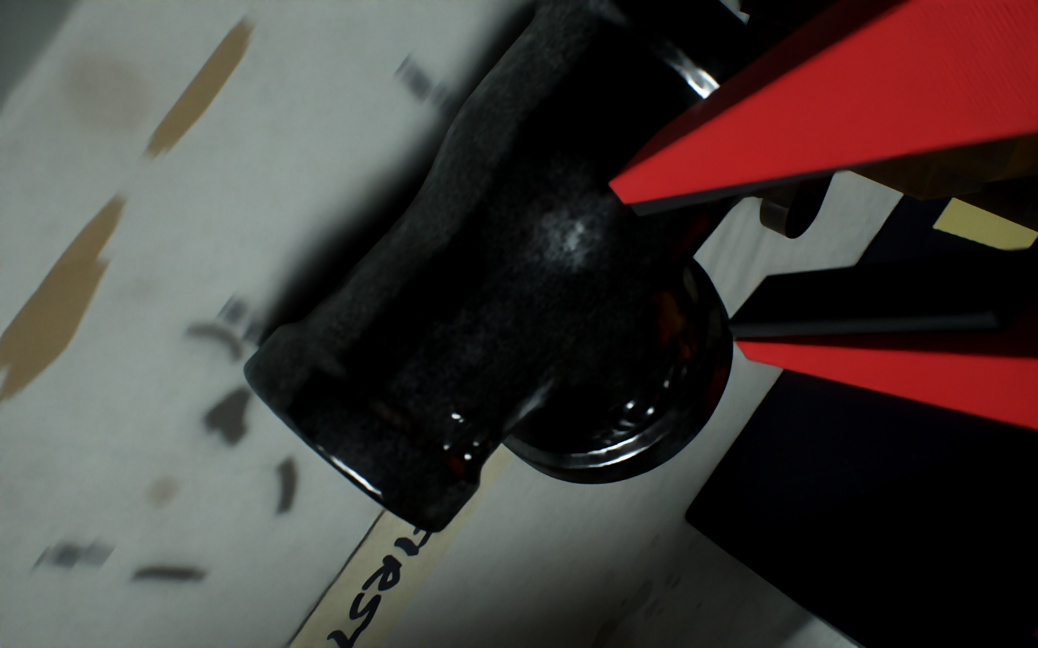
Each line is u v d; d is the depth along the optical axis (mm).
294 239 127
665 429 137
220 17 106
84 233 106
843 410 249
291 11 112
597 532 227
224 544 143
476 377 115
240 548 146
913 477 237
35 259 104
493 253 115
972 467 233
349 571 166
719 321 141
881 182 163
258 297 127
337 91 121
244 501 142
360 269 121
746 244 214
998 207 176
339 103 122
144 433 124
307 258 130
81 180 104
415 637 192
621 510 230
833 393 252
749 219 210
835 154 72
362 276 120
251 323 128
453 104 136
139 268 113
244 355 130
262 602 155
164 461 129
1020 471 228
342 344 115
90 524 125
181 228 115
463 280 115
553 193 114
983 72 58
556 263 116
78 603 129
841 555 237
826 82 67
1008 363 76
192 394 127
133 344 117
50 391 112
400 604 181
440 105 134
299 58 116
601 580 240
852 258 260
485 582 201
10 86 97
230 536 143
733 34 113
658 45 114
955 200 257
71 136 101
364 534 165
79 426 117
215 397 130
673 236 119
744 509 251
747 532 248
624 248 116
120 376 118
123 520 128
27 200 101
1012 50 55
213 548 142
